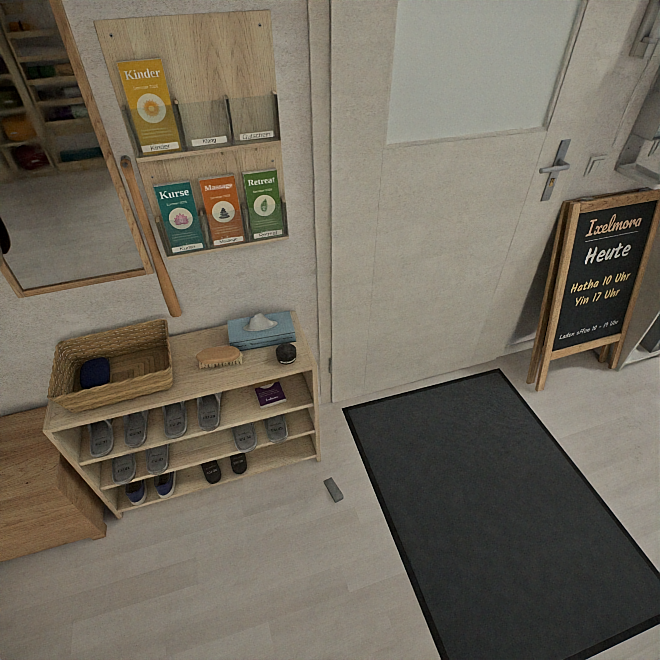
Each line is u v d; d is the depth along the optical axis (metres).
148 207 1.195
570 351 2.021
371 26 1.036
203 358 1.364
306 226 1.399
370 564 1.528
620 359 2.169
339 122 1.172
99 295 1.329
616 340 2.093
